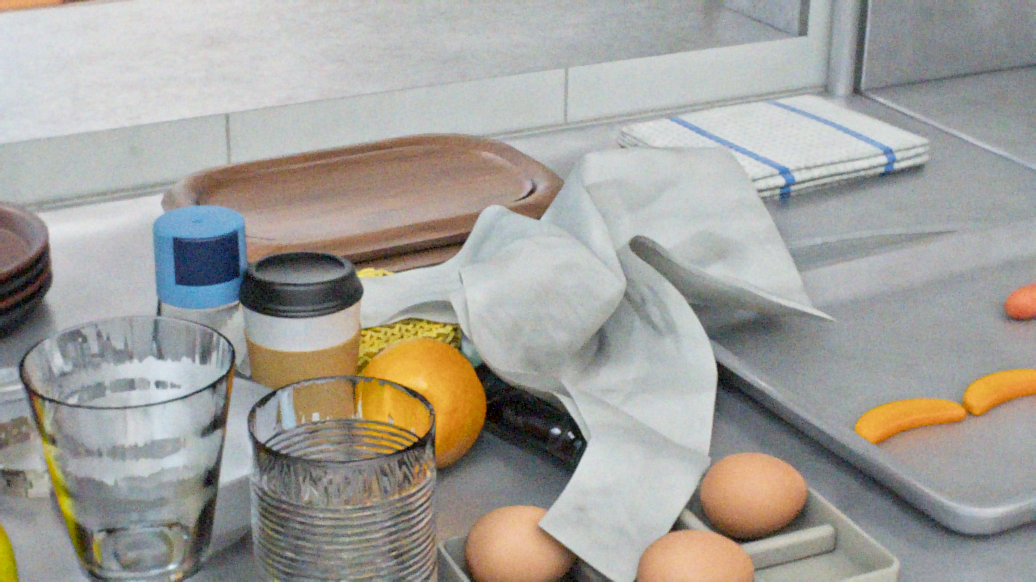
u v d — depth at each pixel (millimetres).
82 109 1369
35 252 1099
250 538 888
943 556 880
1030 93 1621
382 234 1178
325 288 911
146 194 1342
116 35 1572
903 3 1603
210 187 1265
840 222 1308
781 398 980
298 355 919
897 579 830
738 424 1009
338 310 916
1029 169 1438
